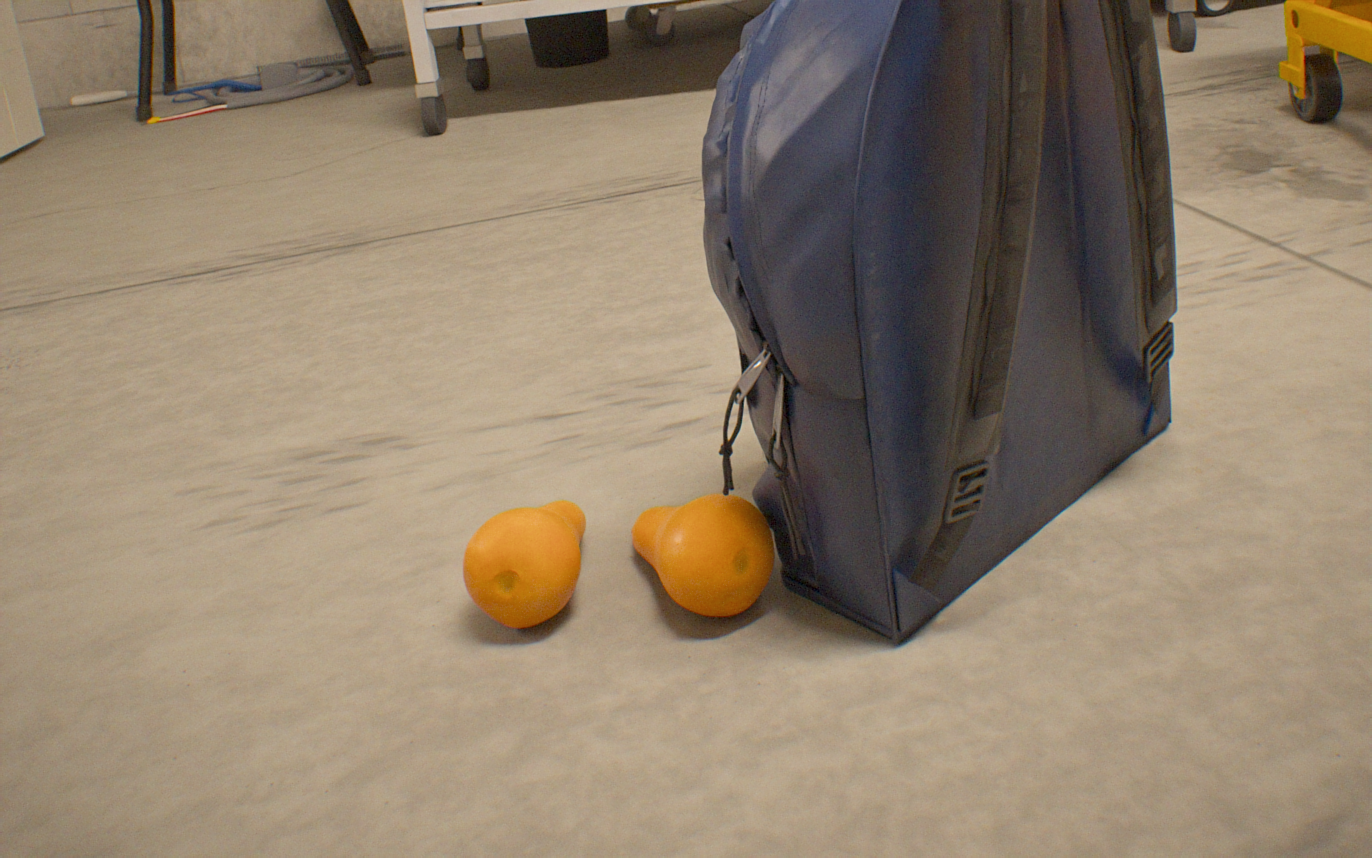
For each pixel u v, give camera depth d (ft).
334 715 2.249
